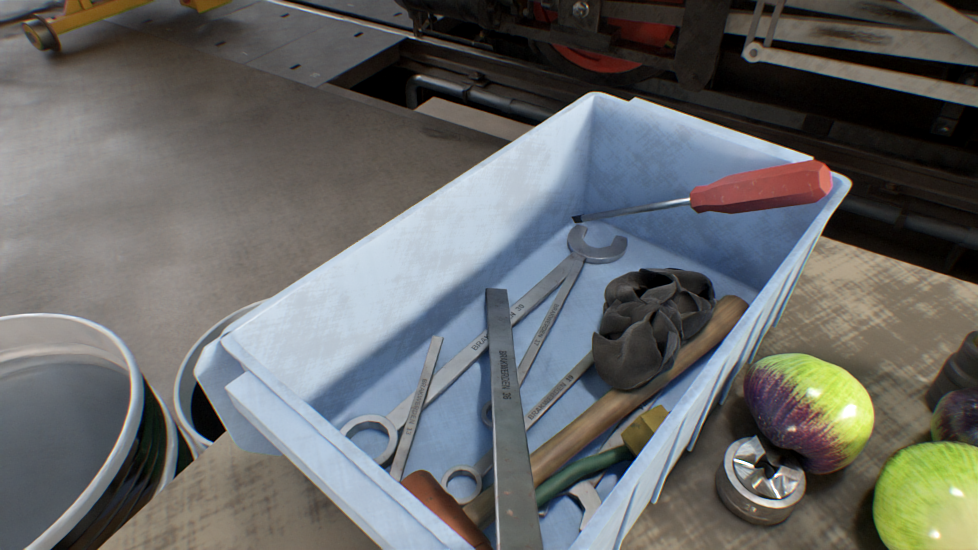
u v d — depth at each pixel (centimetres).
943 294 56.9
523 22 247.4
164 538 41.2
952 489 34.8
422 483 40.0
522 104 278.6
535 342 51.9
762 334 48.1
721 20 199.6
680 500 42.6
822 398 39.7
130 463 56.4
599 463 42.5
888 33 181.8
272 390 33.1
